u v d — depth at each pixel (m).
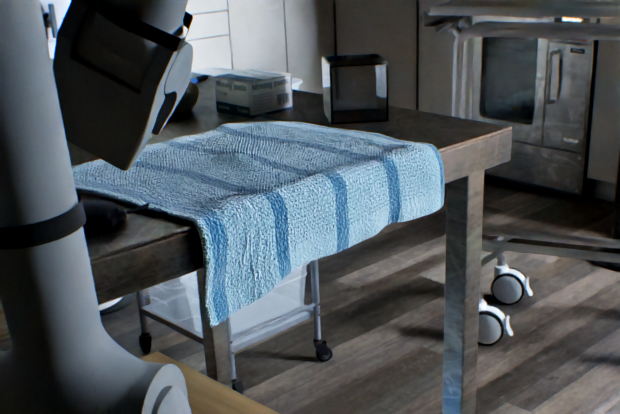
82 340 0.439
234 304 0.842
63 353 0.435
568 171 3.706
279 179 0.904
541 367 2.390
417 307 2.769
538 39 3.619
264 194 0.847
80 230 0.426
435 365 2.417
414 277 2.994
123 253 0.748
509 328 2.498
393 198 0.971
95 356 0.445
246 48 3.726
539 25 2.342
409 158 0.975
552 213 3.571
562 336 2.557
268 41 3.799
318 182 0.888
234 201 0.825
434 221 3.519
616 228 3.029
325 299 2.845
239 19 3.661
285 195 0.857
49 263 0.414
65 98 0.671
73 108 0.675
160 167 0.963
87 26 0.634
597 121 3.549
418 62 4.136
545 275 2.979
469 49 2.434
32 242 0.405
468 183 1.131
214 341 1.696
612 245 2.495
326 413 2.202
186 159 0.991
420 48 4.080
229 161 0.973
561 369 2.377
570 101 3.600
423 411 2.199
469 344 1.234
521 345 2.512
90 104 0.667
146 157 1.004
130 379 0.448
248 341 2.259
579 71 3.530
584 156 3.633
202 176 0.925
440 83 4.059
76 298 0.430
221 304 0.826
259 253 0.841
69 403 0.439
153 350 2.546
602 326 2.611
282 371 2.409
